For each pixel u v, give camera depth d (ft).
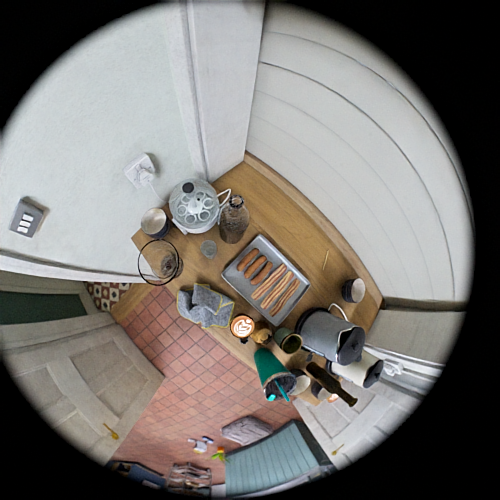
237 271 1.609
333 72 0.347
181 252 1.661
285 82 0.706
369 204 1.019
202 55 0.387
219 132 1.185
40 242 0.650
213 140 1.231
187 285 1.577
